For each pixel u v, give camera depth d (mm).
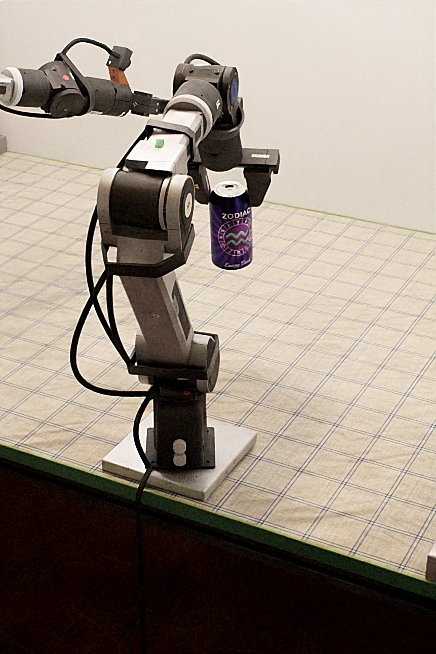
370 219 2197
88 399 1635
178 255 1221
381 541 1360
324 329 1820
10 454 1536
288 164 2229
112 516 2694
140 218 1209
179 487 1432
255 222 2195
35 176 2406
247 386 1668
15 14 2377
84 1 2286
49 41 2366
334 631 2362
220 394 1648
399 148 2107
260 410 1611
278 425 1578
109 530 2648
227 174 2303
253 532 1390
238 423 1582
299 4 2078
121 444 1507
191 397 1432
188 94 1330
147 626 2373
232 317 1855
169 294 1267
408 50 2021
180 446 1432
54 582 2491
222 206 1573
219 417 1595
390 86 2064
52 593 2460
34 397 1640
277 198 2273
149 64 2279
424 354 1751
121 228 1243
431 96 2037
